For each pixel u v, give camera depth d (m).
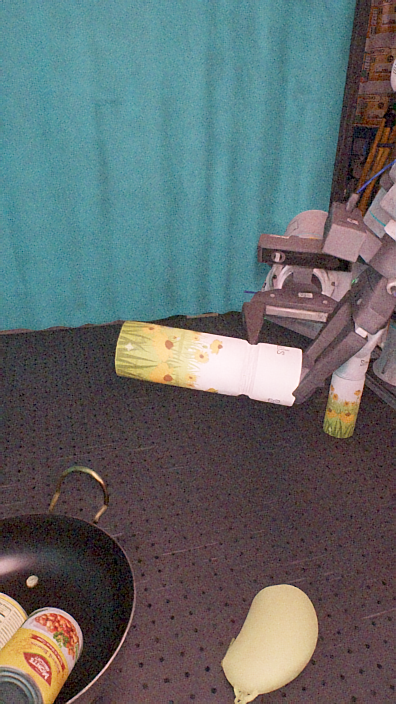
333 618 0.657
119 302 1.537
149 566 0.725
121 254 1.468
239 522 0.806
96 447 0.975
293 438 1.016
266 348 0.525
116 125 1.316
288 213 1.556
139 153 1.348
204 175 1.425
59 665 0.518
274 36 1.316
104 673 0.511
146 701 0.560
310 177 1.507
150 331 0.530
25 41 1.184
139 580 0.703
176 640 0.625
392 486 0.892
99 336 1.445
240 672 0.558
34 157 1.291
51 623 0.553
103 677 0.513
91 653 0.603
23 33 1.175
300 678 0.586
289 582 0.705
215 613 0.659
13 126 1.243
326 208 1.579
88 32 1.202
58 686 0.511
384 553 0.756
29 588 0.683
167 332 0.531
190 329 1.506
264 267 1.613
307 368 0.514
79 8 1.178
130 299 1.529
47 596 0.674
